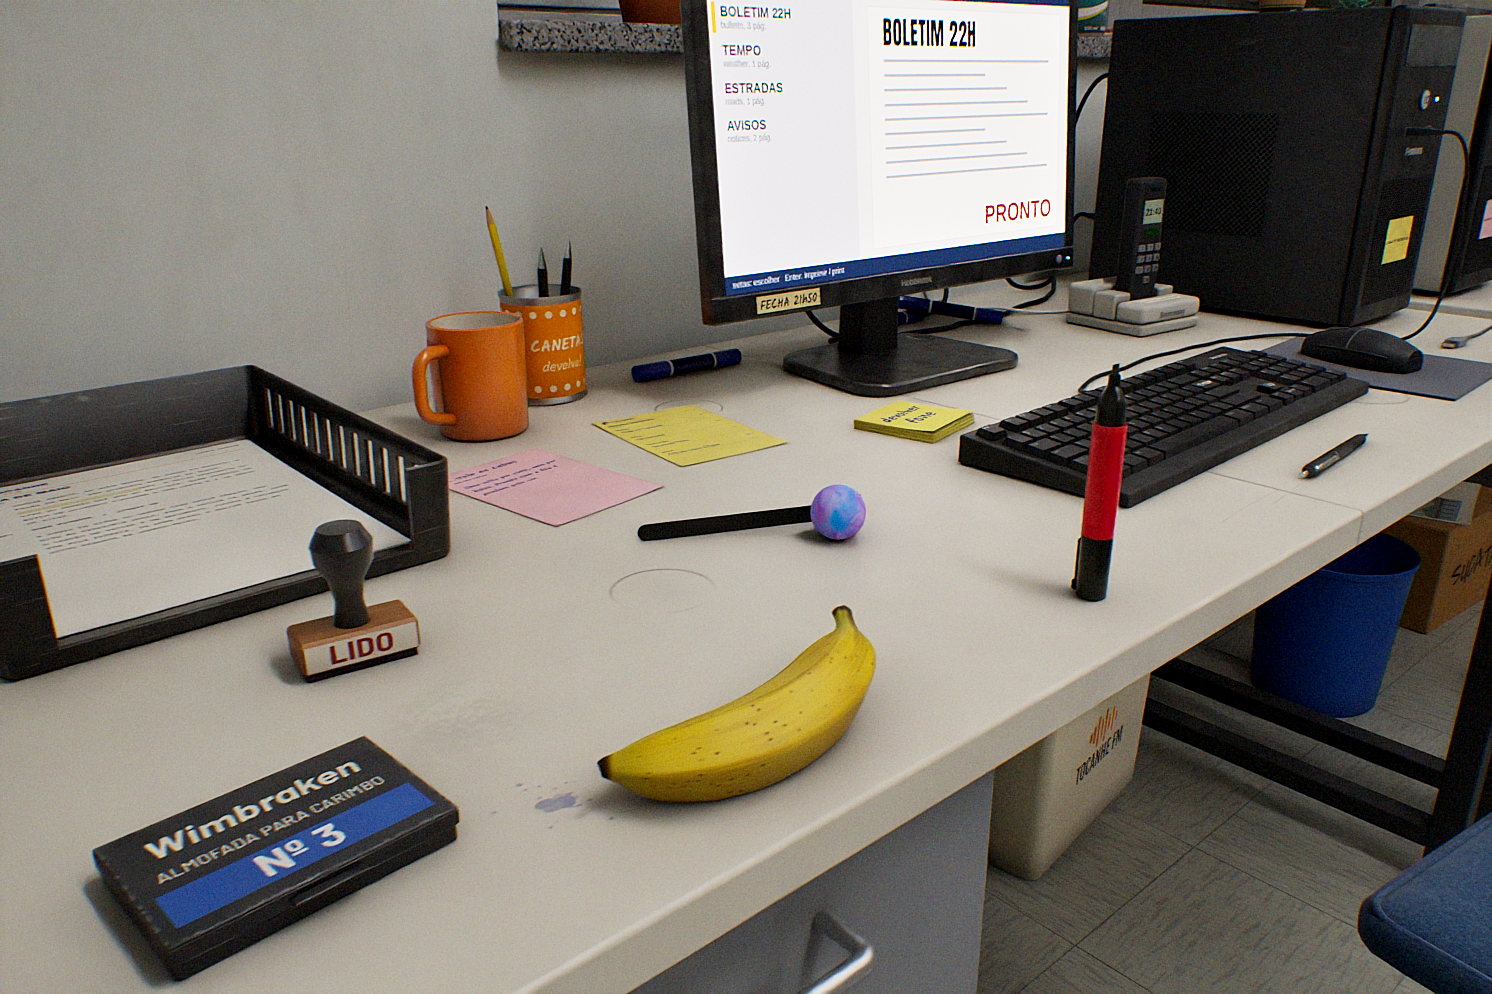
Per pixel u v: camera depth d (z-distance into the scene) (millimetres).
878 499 813
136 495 808
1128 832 1674
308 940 399
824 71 1017
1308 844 1645
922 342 1237
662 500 815
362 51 982
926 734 521
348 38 971
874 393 1070
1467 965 803
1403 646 2212
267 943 397
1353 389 1045
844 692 500
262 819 438
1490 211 1521
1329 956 1435
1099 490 628
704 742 462
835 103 1031
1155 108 1431
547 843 448
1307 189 1317
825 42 1011
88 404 866
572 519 778
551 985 383
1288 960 1429
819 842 463
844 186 1057
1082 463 819
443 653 599
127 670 584
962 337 1320
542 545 737
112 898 420
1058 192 1247
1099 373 1138
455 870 433
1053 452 836
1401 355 1124
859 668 517
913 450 920
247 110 934
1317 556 748
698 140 952
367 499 804
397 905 415
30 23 823
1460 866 893
